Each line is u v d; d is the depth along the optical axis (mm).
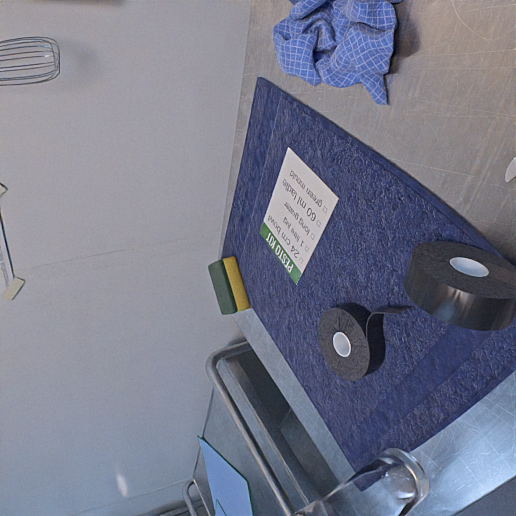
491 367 266
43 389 819
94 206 600
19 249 595
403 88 305
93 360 819
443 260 247
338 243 426
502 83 224
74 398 878
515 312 211
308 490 652
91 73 478
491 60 227
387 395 385
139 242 674
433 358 322
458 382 298
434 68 271
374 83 322
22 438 908
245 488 901
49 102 481
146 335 831
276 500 623
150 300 771
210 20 487
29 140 501
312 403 525
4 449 913
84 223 612
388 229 354
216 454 1066
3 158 501
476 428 286
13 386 779
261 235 582
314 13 355
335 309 413
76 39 445
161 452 1232
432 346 322
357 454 443
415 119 302
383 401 392
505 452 260
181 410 1094
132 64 489
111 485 1273
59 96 481
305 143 445
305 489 653
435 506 333
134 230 655
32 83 417
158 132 564
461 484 303
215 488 1136
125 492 1360
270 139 511
